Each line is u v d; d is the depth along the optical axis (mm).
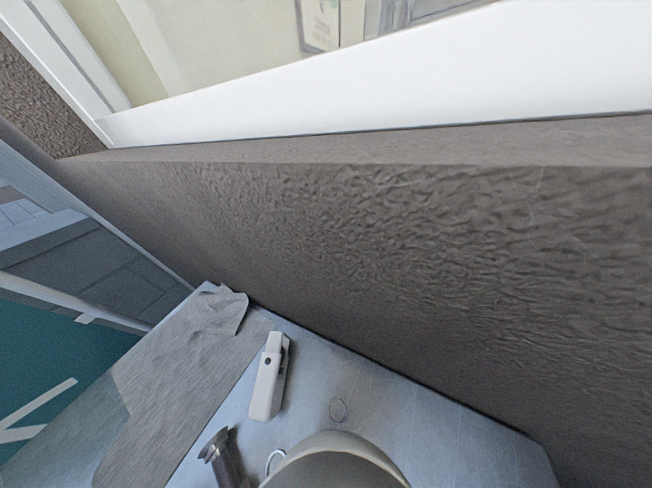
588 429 98
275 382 155
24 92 184
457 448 139
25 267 406
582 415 91
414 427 150
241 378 193
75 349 350
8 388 289
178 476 145
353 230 70
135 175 131
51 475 153
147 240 328
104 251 518
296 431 157
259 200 84
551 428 119
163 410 173
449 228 52
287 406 171
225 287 291
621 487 138
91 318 360
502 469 129
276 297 200
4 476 156
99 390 201
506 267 52
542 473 126
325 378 184
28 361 301
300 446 78
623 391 67
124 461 152
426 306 84
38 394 319
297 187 67
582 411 88
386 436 148
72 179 241
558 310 55
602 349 58
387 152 56
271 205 82
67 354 341
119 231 425
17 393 298
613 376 64
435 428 148
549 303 55
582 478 167
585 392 77
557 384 82
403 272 74
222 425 166
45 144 201
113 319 386
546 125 59
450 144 54
